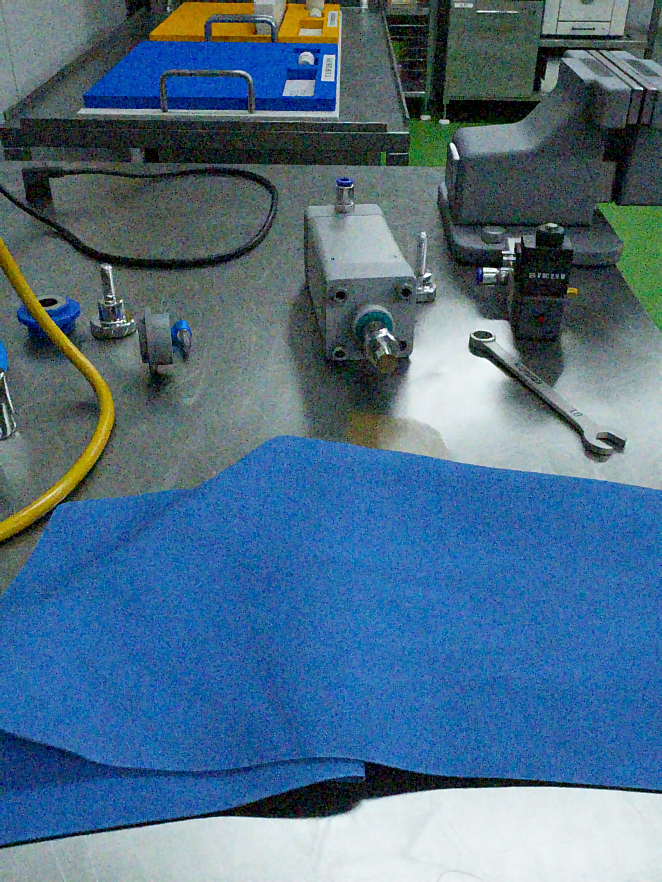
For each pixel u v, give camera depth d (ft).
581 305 1.990
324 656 1.044
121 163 2.855
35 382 1.676
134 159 6.541
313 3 5.186
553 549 1.267
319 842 0.903
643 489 1.338
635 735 0.996
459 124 14.685
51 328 1.635
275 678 1.026
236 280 2.085
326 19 4.918
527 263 1.763
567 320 1.925
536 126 2.253
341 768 0.932
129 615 1.128
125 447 1.496
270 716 0.987
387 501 1.293
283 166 2.847
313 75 3.802
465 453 1.493
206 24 4.283
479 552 1.262
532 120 2.303
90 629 1.110
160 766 0.960
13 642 1.069
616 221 10.857
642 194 2.229
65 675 1.055
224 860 0.885
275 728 0.974
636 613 1.160
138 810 0.925
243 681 1.037
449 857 0.891
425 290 1.990
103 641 1.103
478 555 1.257
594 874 0.878
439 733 0.989
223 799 0.935
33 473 1.431
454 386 1.680
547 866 0.884
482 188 2.218
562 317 1.816
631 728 1.001
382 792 0.952
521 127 2.318
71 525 1.286
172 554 1.190
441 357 1.777
